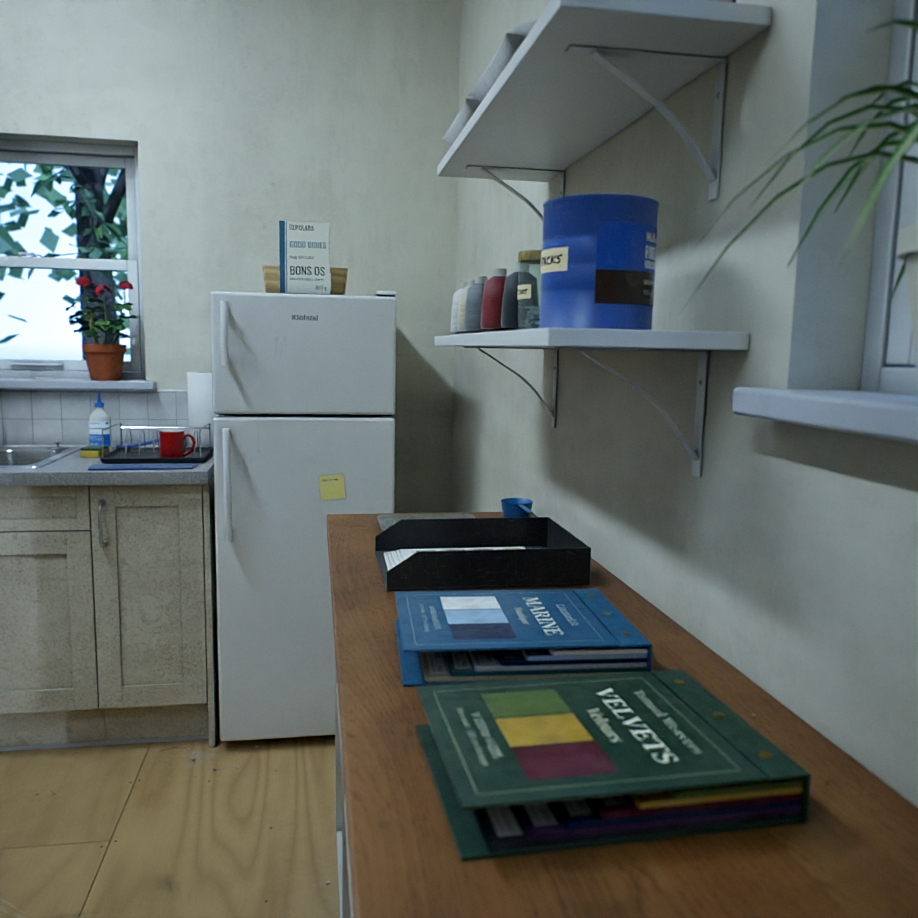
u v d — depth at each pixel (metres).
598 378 1.567
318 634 2.595
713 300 1.114
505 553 1.352
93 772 2.474
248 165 2.961
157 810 2.280
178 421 3.039
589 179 1.613
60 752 2.591
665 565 1.271
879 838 0.673
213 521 2.624
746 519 1.031
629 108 1.304
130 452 2.835
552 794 0.646
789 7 0.933
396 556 1.519
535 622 1.054
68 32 2.805
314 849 2.117
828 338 0.941
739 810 0.681
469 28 2.844
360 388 2.507
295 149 2.980
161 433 2.634
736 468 1.055
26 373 3.021
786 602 0.945
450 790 0.728
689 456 1.188
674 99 1.231
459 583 1.347
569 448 1.748
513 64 1.137
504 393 2.344
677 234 1.223
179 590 2.559
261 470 2.492
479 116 1.372
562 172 1.768
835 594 0.855
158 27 2.849
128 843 2.127
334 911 1.886
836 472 0.853
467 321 1.646
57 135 2.844
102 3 2.810
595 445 1.586
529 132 1.460
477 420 2.736
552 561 1.368
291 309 2.440
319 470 2.522
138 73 2.859
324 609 2.587
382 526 1.724
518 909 0.579
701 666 1.035
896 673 0.766
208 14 2.869
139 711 2.649
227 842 2.140
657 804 0.664
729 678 0.999
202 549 2.545
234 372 2.438
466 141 1.532
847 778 0.768
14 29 2.777
